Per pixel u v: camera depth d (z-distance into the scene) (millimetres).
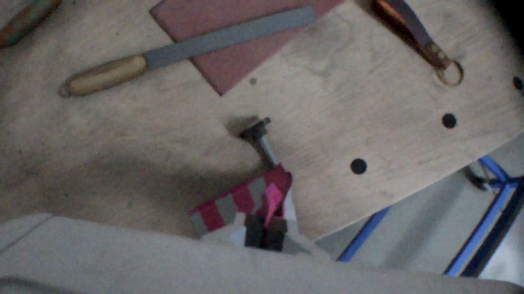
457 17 302
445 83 304
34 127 368
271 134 328
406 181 307
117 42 356
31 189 366
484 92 297
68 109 362
